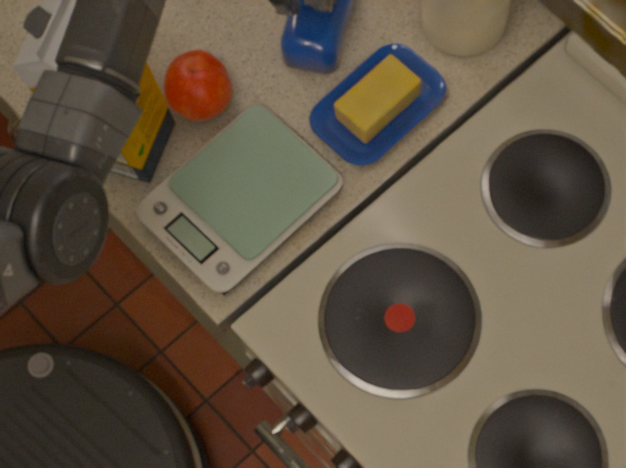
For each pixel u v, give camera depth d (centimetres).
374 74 112.9
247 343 109.6
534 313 110.3
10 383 173.0
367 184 113.8
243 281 110.6
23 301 204.7
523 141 115.2
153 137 110.6
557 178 114.1
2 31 119.5
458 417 107.1
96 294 205.0
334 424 106.9
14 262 75.1
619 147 115.9
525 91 117.9
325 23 114.1
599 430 106.2
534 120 116.9
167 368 200.6
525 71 118.7
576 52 117.1
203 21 119.8
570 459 105.0
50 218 76.3
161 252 111.6
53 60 90.6
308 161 111.3
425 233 113.0
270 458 195.5
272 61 118.2
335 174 110.9
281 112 116.4
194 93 109.3
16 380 173.1
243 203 109.9
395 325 109.3
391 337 108.7
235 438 196.7
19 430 170.7
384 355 108.2
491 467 104.8
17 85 117.5
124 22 82.2
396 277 110.7
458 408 107.3
